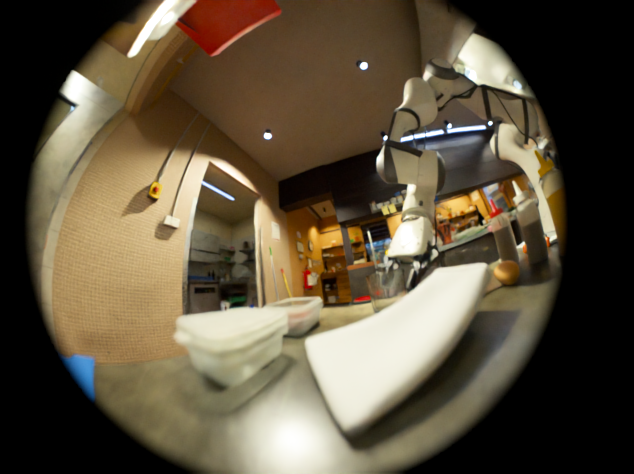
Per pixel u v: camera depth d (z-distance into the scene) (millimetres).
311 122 1602
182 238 916
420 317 93
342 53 753
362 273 1724
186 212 993
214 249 2781
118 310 339
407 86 242
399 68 764
